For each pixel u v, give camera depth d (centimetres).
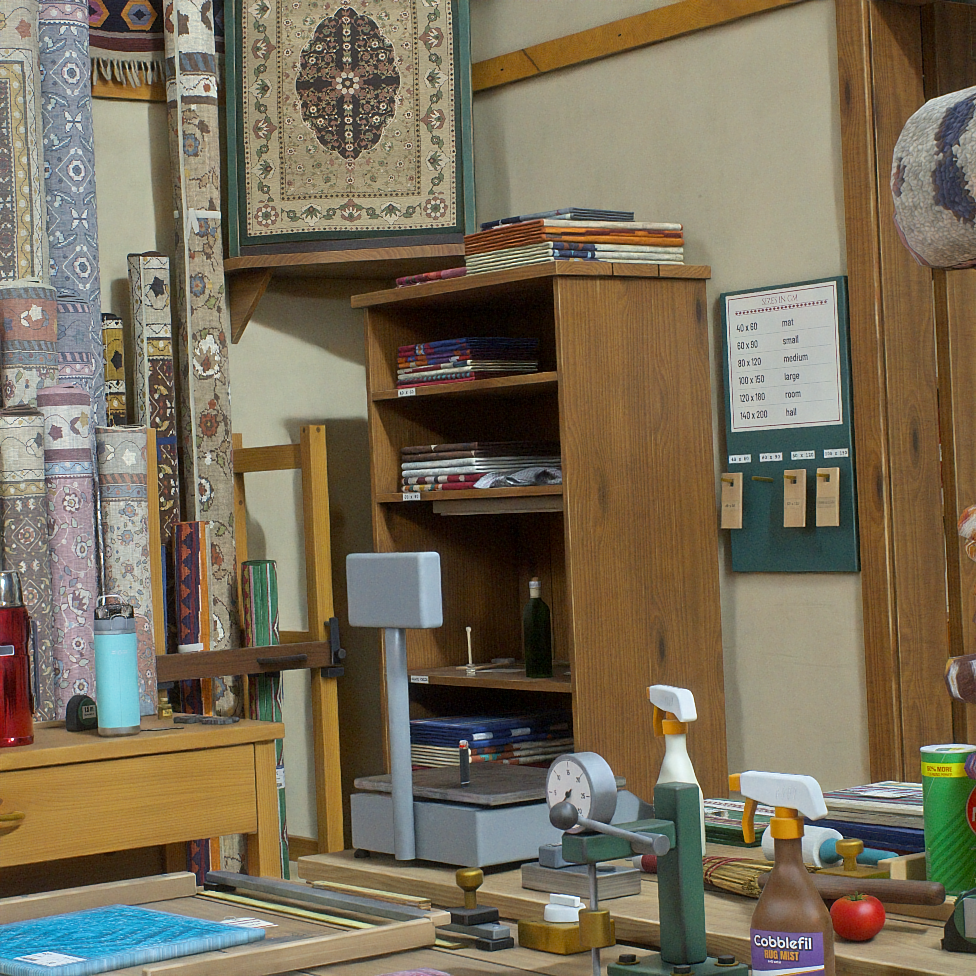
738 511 508.9
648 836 234.4
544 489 496.3
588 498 493.2
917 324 485.7
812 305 493.7
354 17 577.8
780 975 225.4
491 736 524.6
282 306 601.9
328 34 578.3
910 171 96.7
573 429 491.3
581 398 492.9
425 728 534.4
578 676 490.2
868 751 487.6
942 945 240.2
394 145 573.7
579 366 492.8
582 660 490.9
